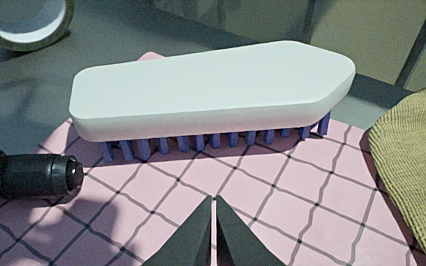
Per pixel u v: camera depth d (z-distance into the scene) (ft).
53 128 0.798
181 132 0.650
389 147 0.696
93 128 0.625
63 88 0.885
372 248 0.595
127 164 0.721
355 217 0.633
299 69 0.674
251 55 0.707
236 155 0.729
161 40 1.009
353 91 0.850
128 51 0.979
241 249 0.288
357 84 0.865
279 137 0.757
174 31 1.037
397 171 0.661
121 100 0.632
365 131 0.763
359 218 0.632
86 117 0.611
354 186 0.675
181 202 0.662
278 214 0.641
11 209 0.662
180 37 1.017
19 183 0.614
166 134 0.651
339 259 0.585
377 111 0.805
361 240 0.605
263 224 0.629
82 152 0.746
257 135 0.763
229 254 0.288
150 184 0.689
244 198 0.664
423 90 0.741
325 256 0.589
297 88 0.640
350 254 0.590
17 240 0.622
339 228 0.621
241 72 0.674
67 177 0.632
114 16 1.097
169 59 0.706
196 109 0.616
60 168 0.623
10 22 1.093
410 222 0.602
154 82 0.662
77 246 0.612
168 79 0.666
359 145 0.739
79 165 0.652
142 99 0.632
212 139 0.714
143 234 0.623
